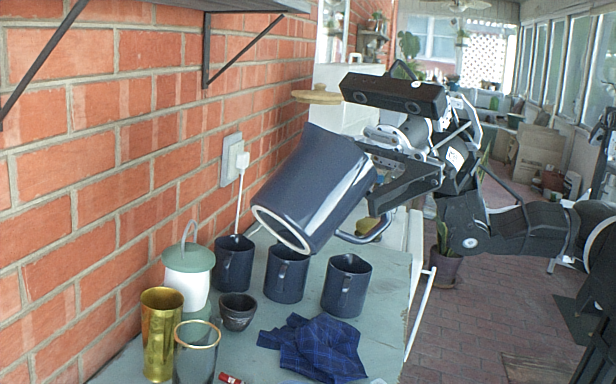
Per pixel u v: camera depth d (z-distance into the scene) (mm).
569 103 4192
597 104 3360
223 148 1006
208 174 970
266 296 933
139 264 791
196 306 740
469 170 515
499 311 2131
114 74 624
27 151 515
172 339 681
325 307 869
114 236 703
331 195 407
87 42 558
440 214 552
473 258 2758
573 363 1601
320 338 770
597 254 404
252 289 976
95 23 568
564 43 4230
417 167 422
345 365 708
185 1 625
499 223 546
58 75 528
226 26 902
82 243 637
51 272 593
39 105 513
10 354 557
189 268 704
